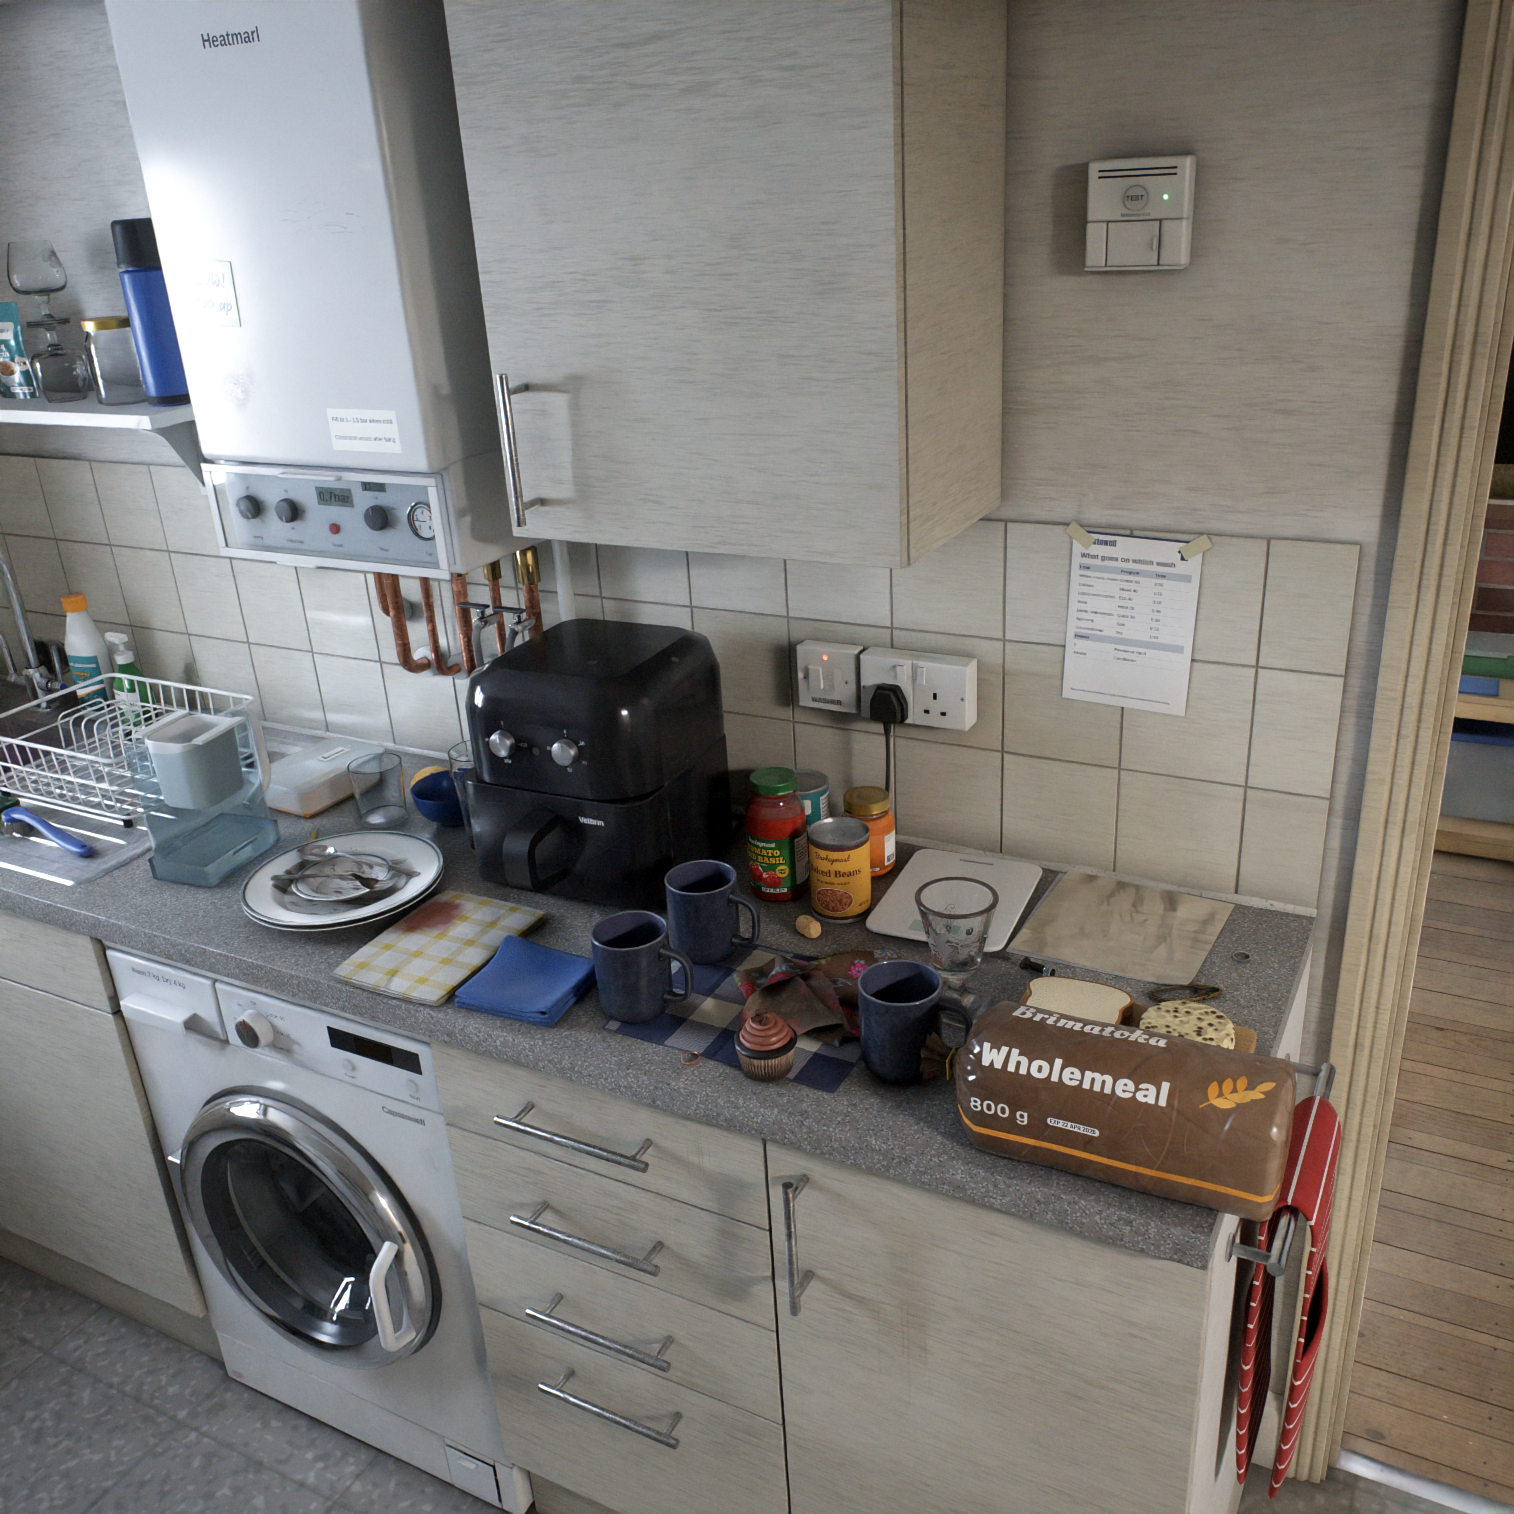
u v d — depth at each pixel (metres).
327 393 1.686
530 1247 1.700
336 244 1.593
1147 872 1.745
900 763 1.856
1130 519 1.590
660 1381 1.679
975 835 1.843
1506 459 3.637
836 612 1.814
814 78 1.268
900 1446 1.517
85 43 2.056
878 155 1.267
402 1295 1.822
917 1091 1.393
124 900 1.870
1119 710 1.679
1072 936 1.642
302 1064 1.799
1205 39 1.372
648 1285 1.621
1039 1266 1.322
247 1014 1.794
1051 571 1.653
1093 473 1.590
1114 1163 1.224
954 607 1.731
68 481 2.451
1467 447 1.392
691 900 1.582
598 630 1.822
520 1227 1.694
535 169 1.440
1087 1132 1.223
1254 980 1.540
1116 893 1.730
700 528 1.512
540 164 1.435
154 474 2.337
